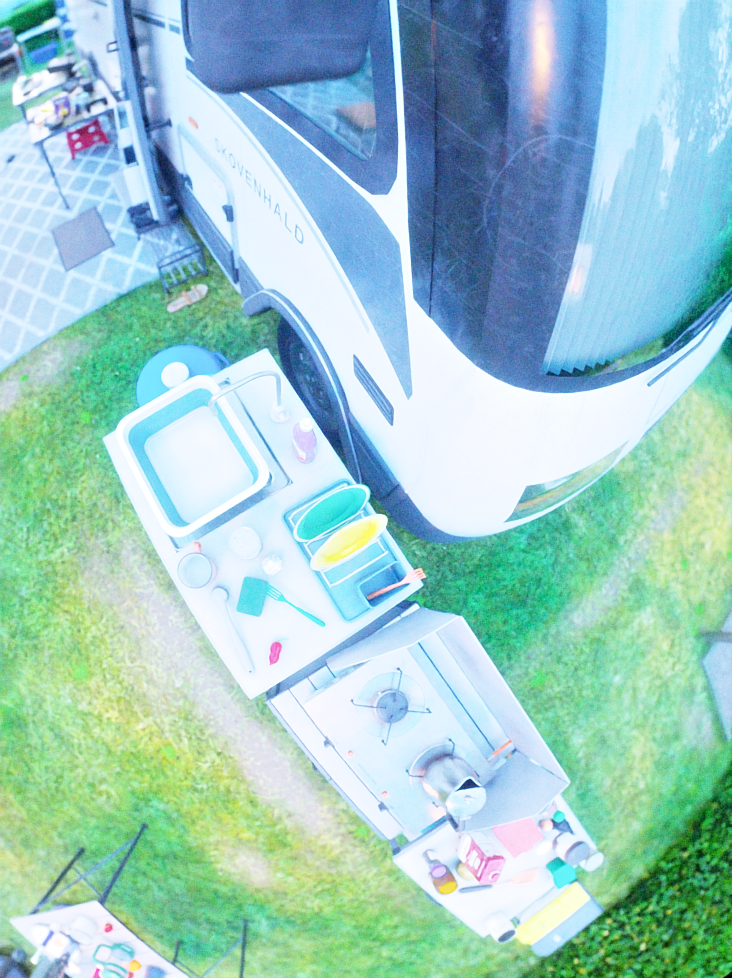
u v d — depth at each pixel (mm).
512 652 1856
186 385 987
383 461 1237
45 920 576
